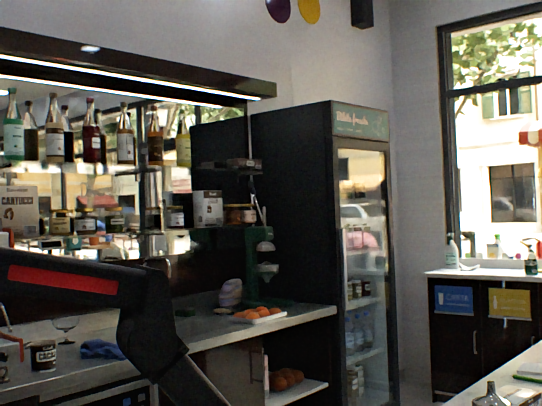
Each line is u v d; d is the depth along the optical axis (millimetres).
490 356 3837
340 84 4180
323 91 4020
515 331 3729
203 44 3198
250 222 3218
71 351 2209
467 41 12871
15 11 2407
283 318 2726
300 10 3856
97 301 683
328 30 4097
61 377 1867
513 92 24335
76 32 2618
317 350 3081
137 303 703
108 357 2069
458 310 3985
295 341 3177
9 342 1806
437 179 4495
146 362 689
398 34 4697
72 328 2522
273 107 3617
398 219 4719
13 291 643
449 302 4027
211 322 2703
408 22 4637
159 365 696
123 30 2809
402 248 4698
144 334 689
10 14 2391
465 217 21641
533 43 10645
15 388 1753
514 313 3737
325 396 3049
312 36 3953
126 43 2819
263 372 2559
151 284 695
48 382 1833
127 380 2151
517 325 3721
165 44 2999
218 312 2877
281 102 3677
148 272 706
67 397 1967
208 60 3221
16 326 2337
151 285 695
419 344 4607
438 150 4486
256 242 3151
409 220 4655
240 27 3425
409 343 4665
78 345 2310
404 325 4693
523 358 1773
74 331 2528
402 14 4671
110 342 2346
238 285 2969
